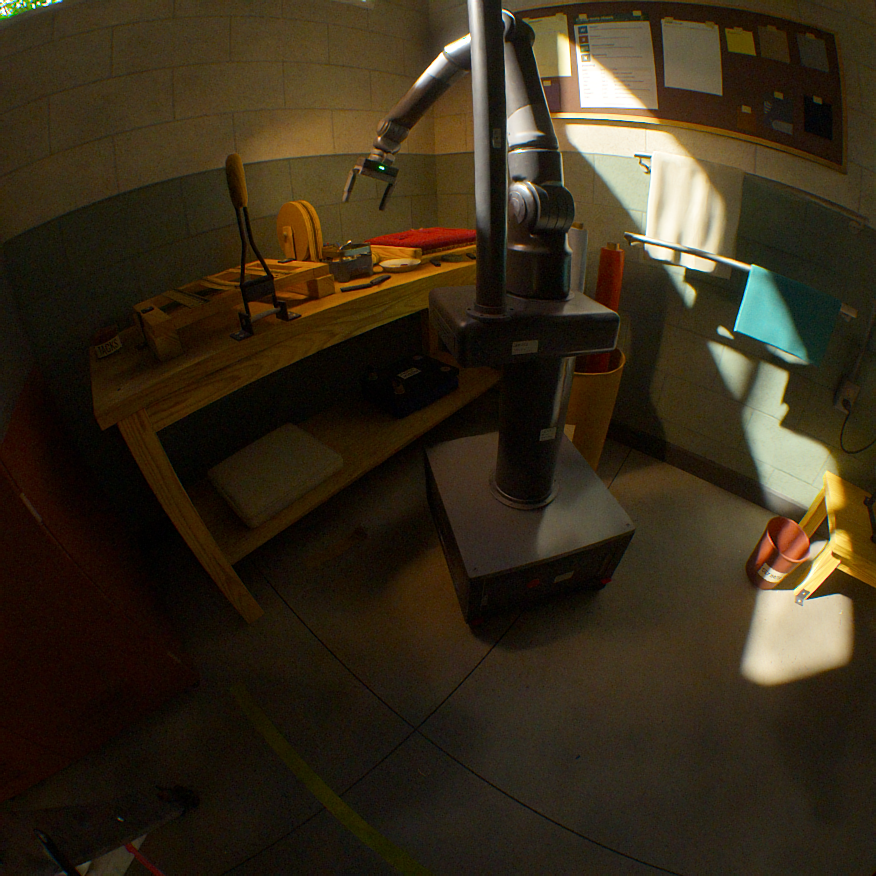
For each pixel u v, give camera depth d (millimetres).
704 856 300
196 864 339
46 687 379
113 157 644
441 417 1469
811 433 963
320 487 1175
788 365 959
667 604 964
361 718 770
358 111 1170
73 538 500
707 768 513
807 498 1041
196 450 1260
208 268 1056
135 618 596
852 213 503
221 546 970
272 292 702
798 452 1029
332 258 1036
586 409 1220
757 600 886
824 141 488
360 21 927
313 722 751
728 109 678
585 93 976
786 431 1047
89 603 472
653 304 1266
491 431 1754
